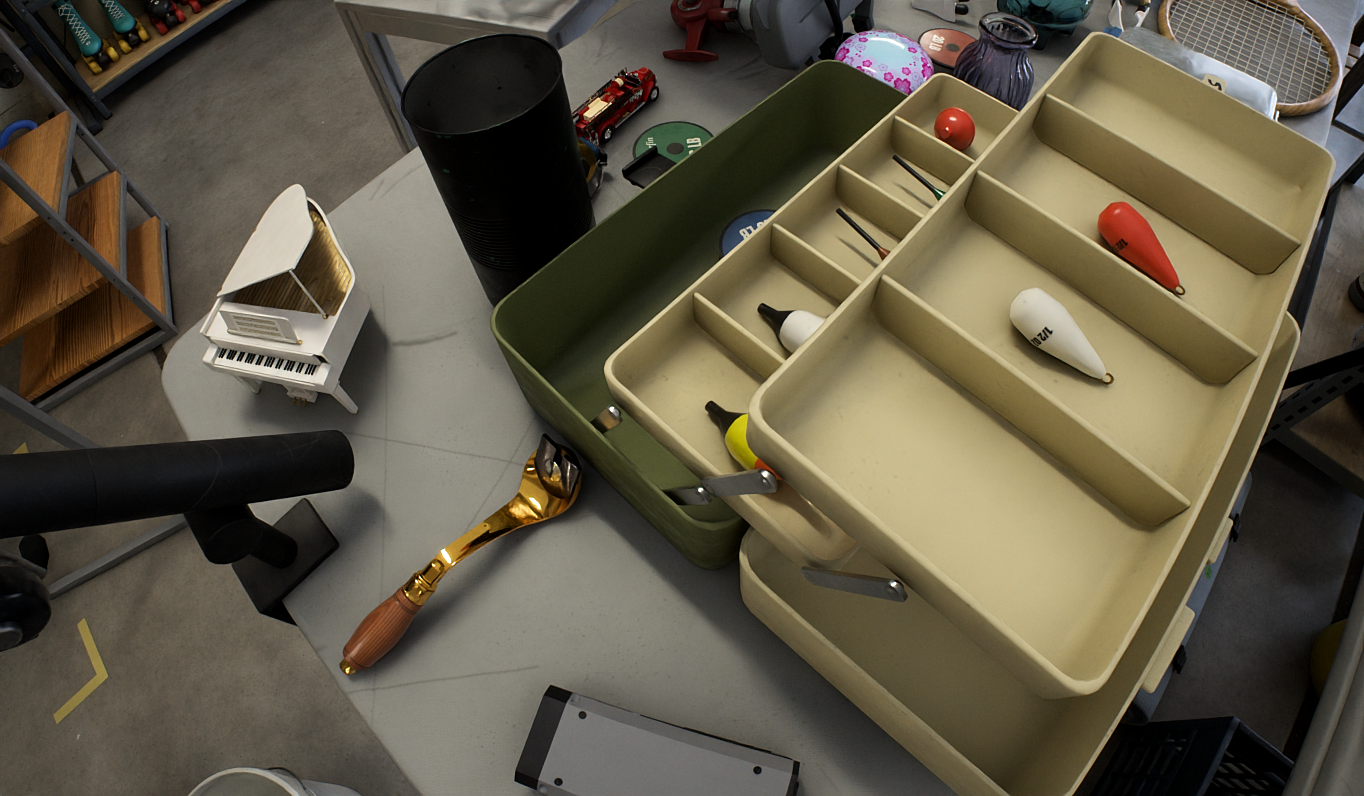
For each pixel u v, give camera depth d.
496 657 0.404
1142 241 0.261
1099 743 0.240
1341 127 1.503
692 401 0.357
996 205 0.281
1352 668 0.324
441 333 0.542
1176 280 0.259
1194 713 0.865
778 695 0.372
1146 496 0.204
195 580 1.211
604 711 0.348
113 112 2.251
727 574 0.417
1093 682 0.165
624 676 0.390
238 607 1.174
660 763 0.327
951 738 0.319
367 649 0.390
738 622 0.399
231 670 1.108
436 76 0.422
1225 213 0.259
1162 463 0.225
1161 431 0.232
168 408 1.449
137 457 0.310
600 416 0.359
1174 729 0.759
